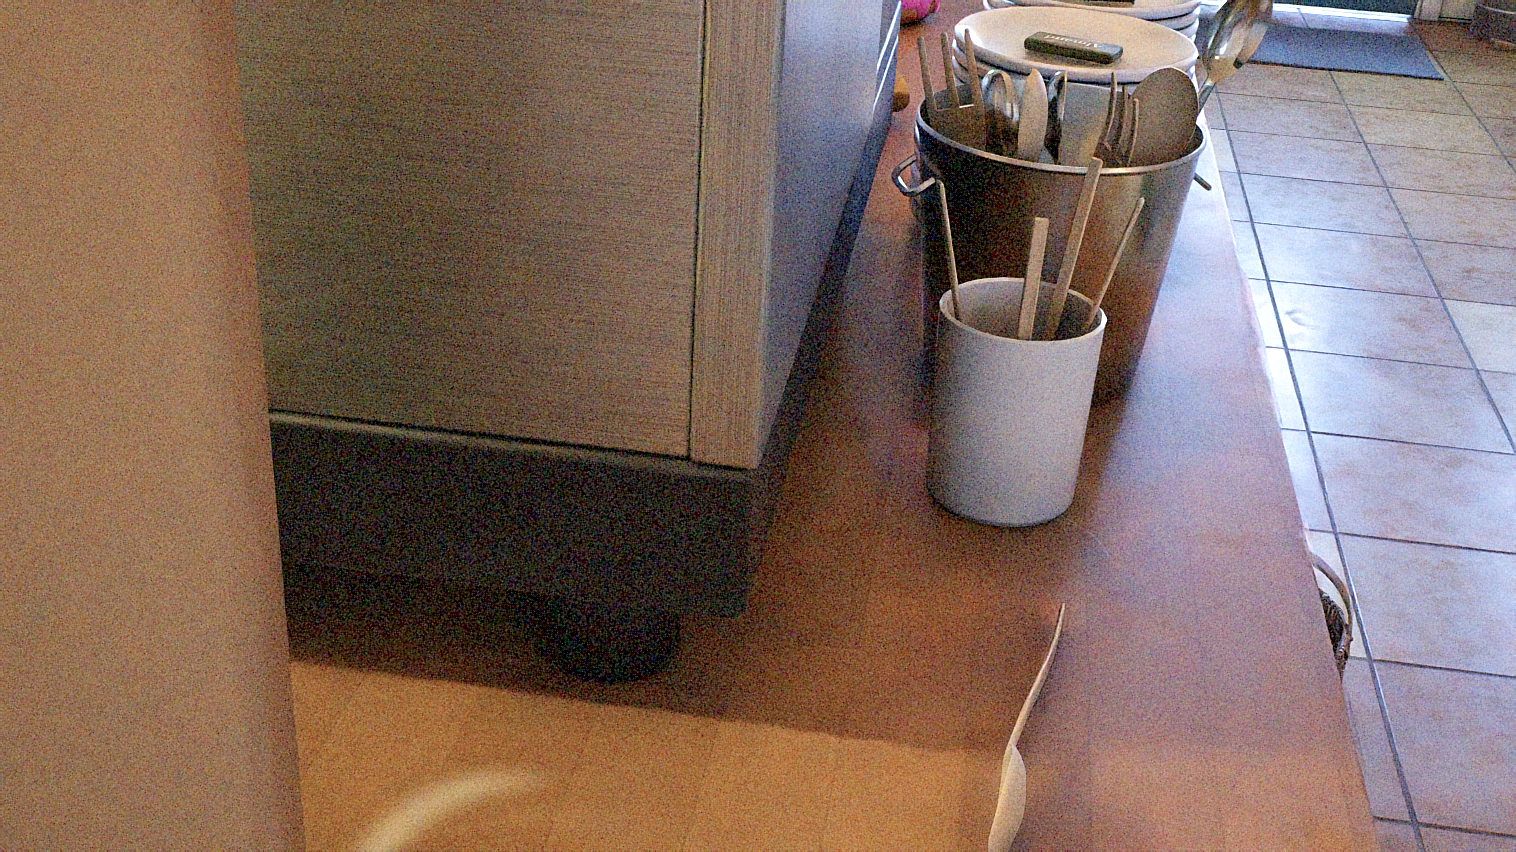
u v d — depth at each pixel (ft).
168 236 1.098
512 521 1.818
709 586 1.816
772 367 1.760
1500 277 11.655
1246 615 2.231
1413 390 10.011
